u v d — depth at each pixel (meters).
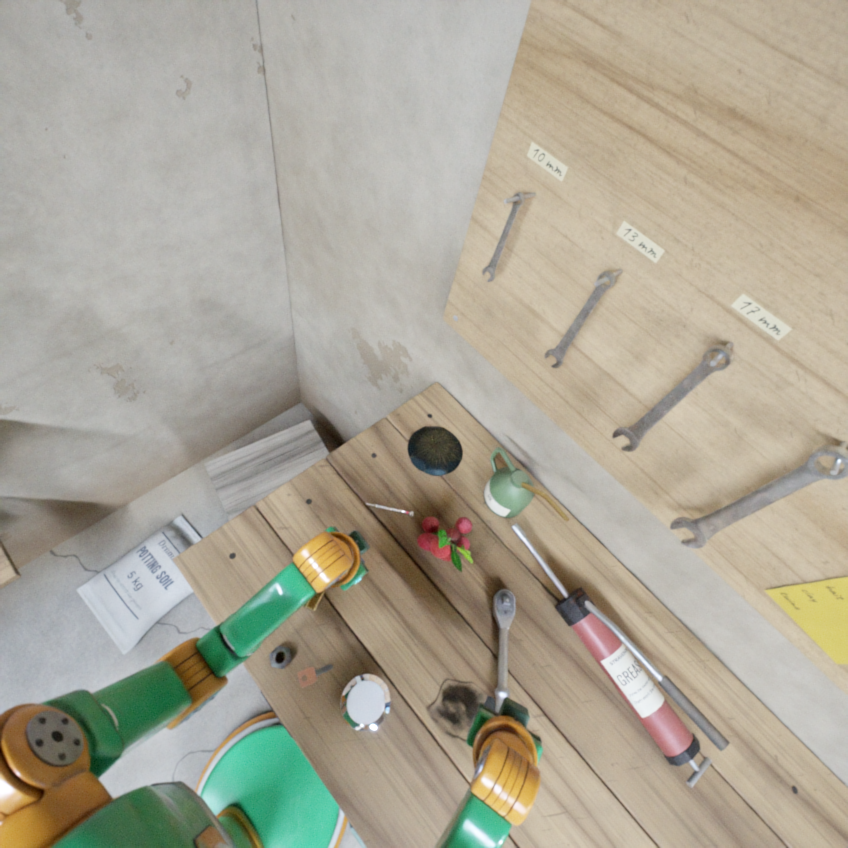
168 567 1.495
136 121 0.864
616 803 0.738
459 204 0.761
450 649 0.810
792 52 0.380
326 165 0.971
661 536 0.828
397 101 0.743
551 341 0.741
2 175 0.788
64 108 0.781
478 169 0.697
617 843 0.713
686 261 0.527
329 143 0.925
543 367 0.785
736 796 0.771
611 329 0.648
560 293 0.679
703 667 0.867
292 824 1.177
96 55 0.761
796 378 0.508
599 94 0.502
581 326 0.633
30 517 1.394
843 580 0.588
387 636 0.803
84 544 1.582
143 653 1.457
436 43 0.638
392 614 0.822
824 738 0.793
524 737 0.515
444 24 0.615
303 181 1.068
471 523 0.880
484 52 0.595
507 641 0.813
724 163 0.453
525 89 0.558
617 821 0.727
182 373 1.402
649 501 0.769
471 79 0.628
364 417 1.564
